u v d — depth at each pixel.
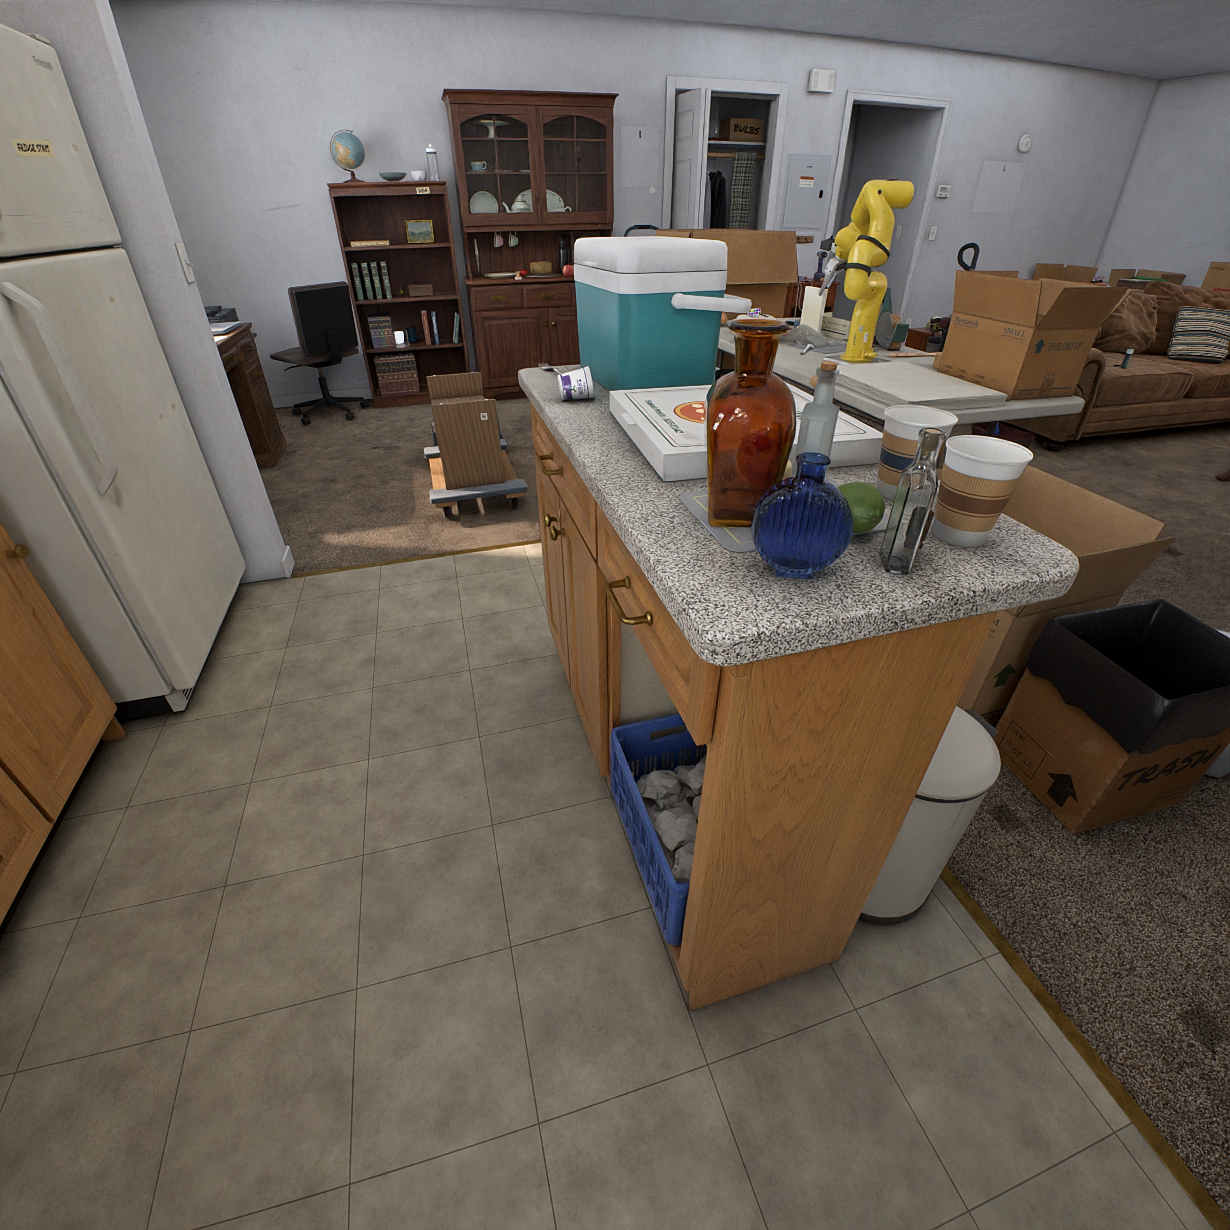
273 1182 0.876
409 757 1.609
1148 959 1.136
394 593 2.301
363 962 1.161
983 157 5.011
